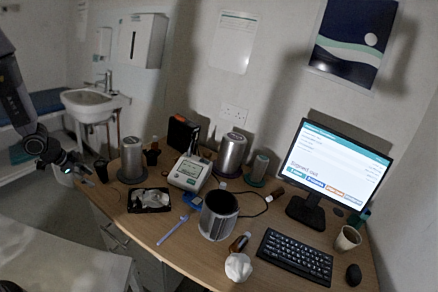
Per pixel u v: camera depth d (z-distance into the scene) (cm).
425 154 49.9
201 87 93.2
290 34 68.2
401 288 35.3
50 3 97.1
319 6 58.2
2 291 16.2
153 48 85.7
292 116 80.9
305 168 65.6
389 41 51.8
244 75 82.6
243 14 71.8
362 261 53.2
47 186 115.0
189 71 92.5
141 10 88.8
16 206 85.8
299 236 60.9
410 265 37.0
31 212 89.4
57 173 117.9
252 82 82.4
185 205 62.0
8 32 77.0
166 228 51.3
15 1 70.6
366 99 65.2
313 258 50.8
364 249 58.8
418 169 51.7
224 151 80.0
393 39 50.8
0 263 24.1
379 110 64.2
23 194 96.8
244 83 84.0
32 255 31.1
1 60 14.7
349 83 64.9
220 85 88.9
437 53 44.7
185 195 65.9
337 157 59.7
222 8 73.9
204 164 73.5
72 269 34.3
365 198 57.0
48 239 37.5
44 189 111.2
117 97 110.3
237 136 82.2
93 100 117.8
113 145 145.5
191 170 70.4
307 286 43.1
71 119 170.9
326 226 68.1
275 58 74.5
